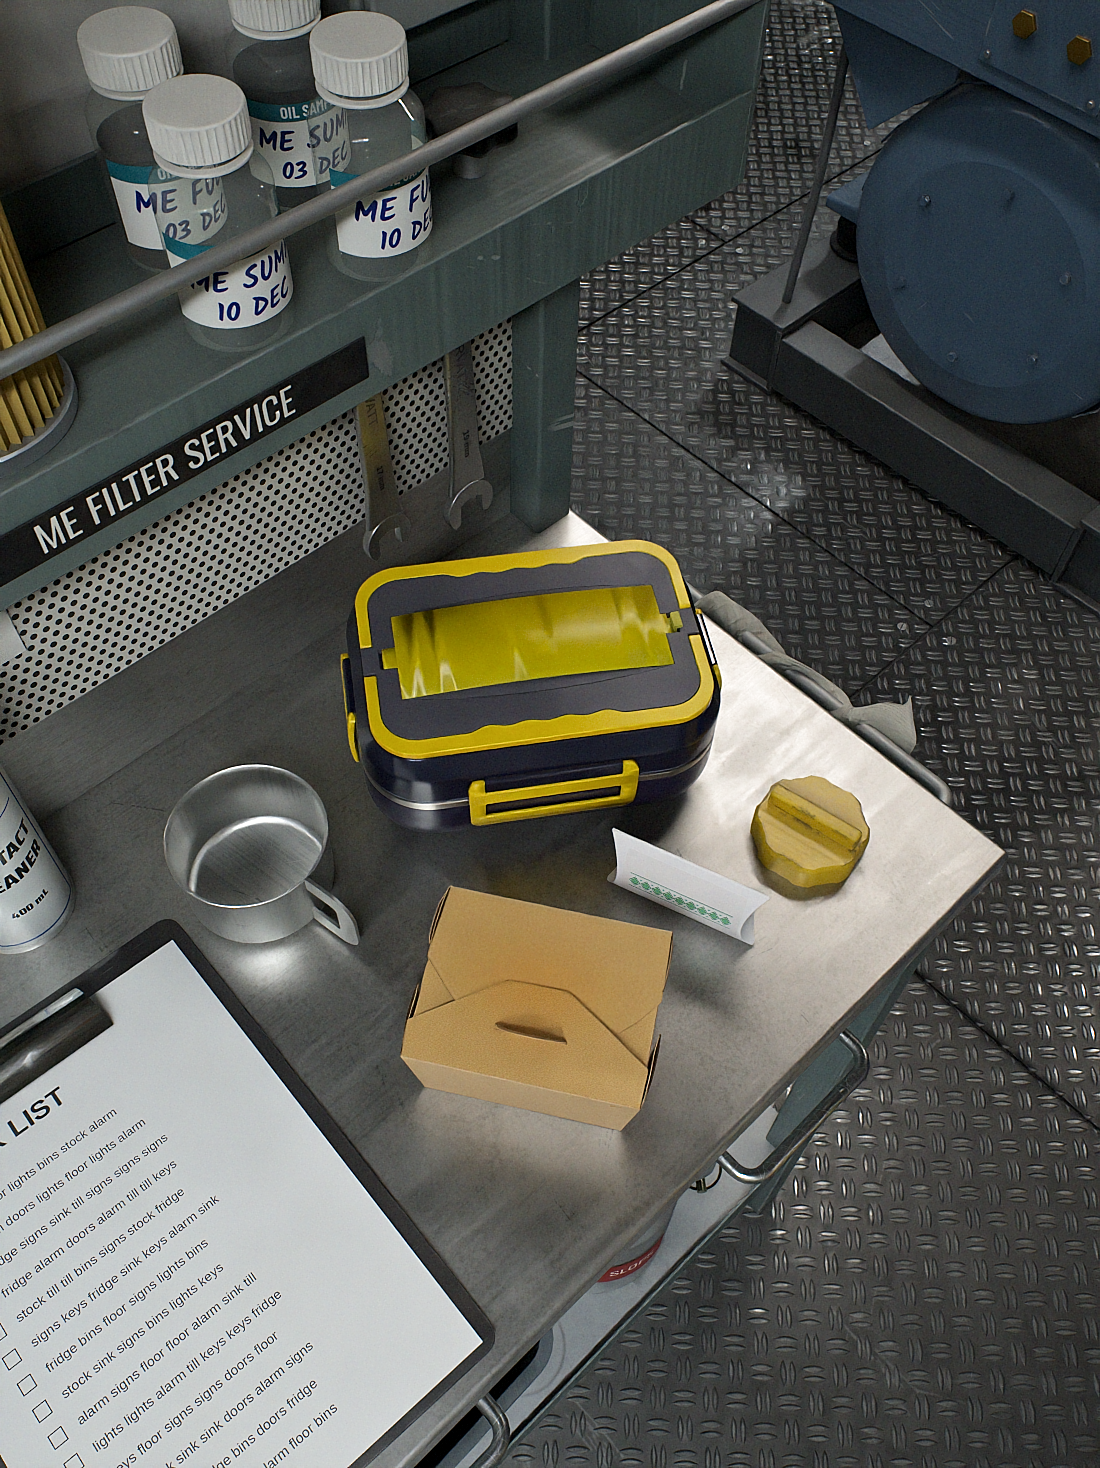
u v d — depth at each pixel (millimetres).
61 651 749
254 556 817
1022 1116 1605
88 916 801
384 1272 684
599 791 797
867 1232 1523
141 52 503
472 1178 716
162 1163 713
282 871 820
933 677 1988
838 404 2220
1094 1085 1629
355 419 771
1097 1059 1649
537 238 592
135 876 817
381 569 928
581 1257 694
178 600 793
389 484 825
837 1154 1573
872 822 851
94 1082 738
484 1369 663
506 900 742
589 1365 1231
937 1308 1477
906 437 2146
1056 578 2078
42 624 726
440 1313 673
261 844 830
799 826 825
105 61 504
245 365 516
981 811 1854
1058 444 2236
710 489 2205
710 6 582
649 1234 1144
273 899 744
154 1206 700
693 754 793
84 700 794
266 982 779
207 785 790
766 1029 769
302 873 819
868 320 2414
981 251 1872
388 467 814
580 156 639
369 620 802
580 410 2309
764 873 828
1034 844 1825
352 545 886
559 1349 1248
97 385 538
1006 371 1959
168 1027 757
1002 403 2008
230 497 768
